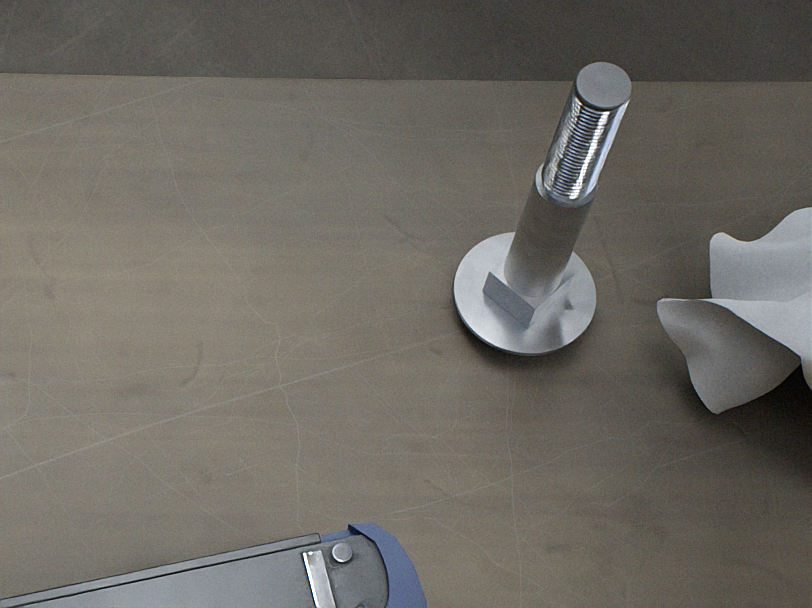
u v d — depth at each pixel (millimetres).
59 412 405
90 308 414
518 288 404
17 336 411
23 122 431
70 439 403
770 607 394
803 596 395
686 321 399
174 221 423
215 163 429
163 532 396
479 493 401
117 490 399
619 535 398
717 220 427
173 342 412
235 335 413
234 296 416
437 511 399
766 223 427
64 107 433
